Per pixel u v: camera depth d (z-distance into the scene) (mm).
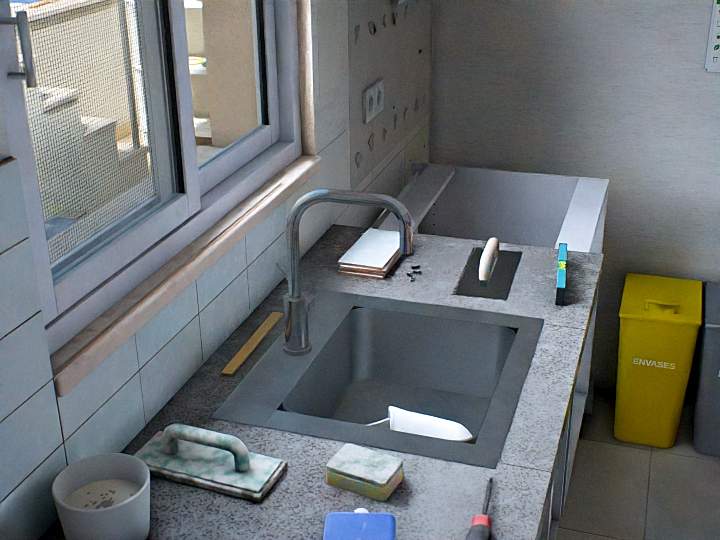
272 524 1297
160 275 1555
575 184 2690
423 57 2939
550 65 2934
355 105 2361
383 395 1891
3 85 1165
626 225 3055
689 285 2996
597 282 1989
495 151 3095
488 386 1869
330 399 1818
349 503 1336
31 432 1227
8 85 1173
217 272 1698
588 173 3028
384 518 1252
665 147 2923
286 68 2027
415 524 1293
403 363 1909
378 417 1820
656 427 2961
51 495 1287
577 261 2080
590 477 2858
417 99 2929
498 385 1613
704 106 2841
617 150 2972
